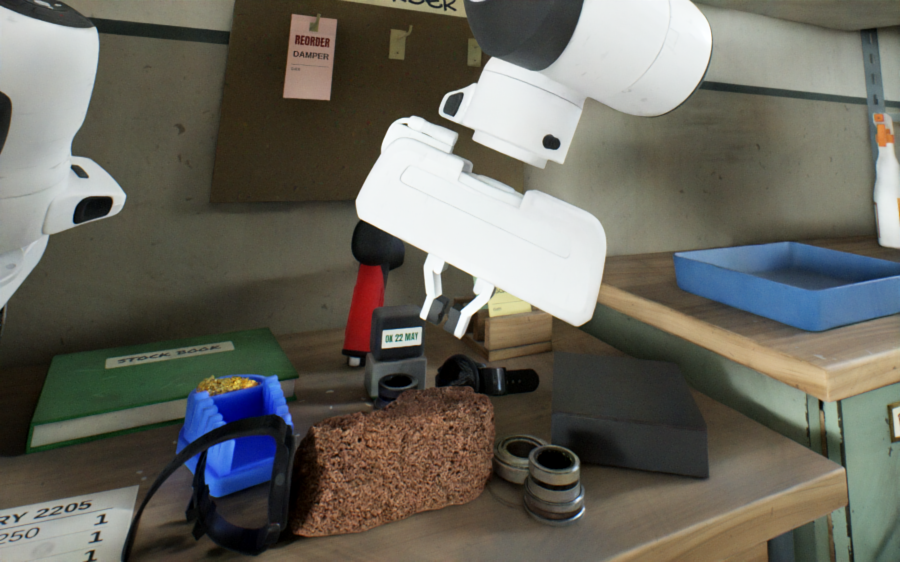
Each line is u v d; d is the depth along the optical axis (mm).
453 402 422
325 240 773
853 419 544
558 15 319
